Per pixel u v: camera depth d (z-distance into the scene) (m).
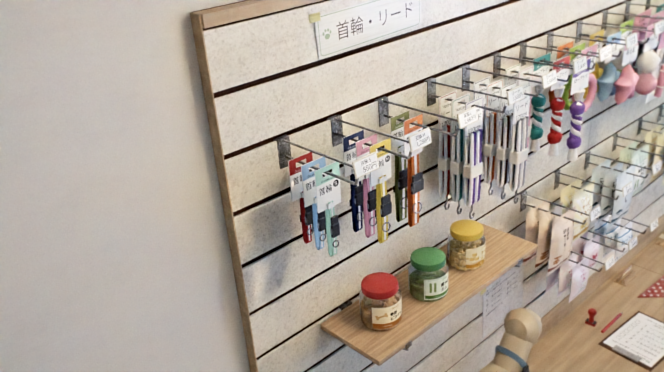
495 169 1.414
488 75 1.439
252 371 1.201
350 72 1.140
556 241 1.633
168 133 0.949
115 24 0.850
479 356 1.796
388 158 1.112
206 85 0.954
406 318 1.271
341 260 1.294
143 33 0.880
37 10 0.781
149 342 1.032
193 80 0.953
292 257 1.171
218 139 0.985
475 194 1.328
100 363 0.981
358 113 1.184
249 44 0.976
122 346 0.999
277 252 1.141
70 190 0.871
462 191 1.351
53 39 0.803
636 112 2.064
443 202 1.487
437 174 1.412
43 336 0.905
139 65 0.889
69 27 0.812
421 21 1.229
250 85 1.019
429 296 1.302
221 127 0.984
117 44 0.859
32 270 0.867
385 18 1.160
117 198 0.922
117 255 0.948
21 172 0.821
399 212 1.284
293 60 1.044
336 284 1.279
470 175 1.291
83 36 0.826
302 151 1.114
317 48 1.070
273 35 1.002
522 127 1.315
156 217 0.975
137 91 0.897
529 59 1.499
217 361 1.146
